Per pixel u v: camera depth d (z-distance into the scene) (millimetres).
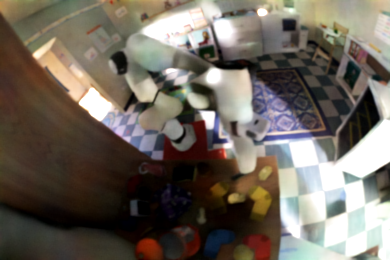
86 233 399
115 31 2433
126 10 2075
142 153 981
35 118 317
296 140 1252
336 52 1372
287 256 354
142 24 2410
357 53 731
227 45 2276
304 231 732
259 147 1388
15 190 175
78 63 1700
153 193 574
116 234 520
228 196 489
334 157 948
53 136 400
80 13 1445
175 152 940
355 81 972
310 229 713
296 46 2044
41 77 328
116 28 2444
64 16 1149
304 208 858
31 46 781
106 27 2162
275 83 1806
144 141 2079
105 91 2318
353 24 636
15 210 147
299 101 1485
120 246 418
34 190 262
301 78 1670
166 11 2156
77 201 450
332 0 752
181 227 417
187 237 370
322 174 937
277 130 1406
